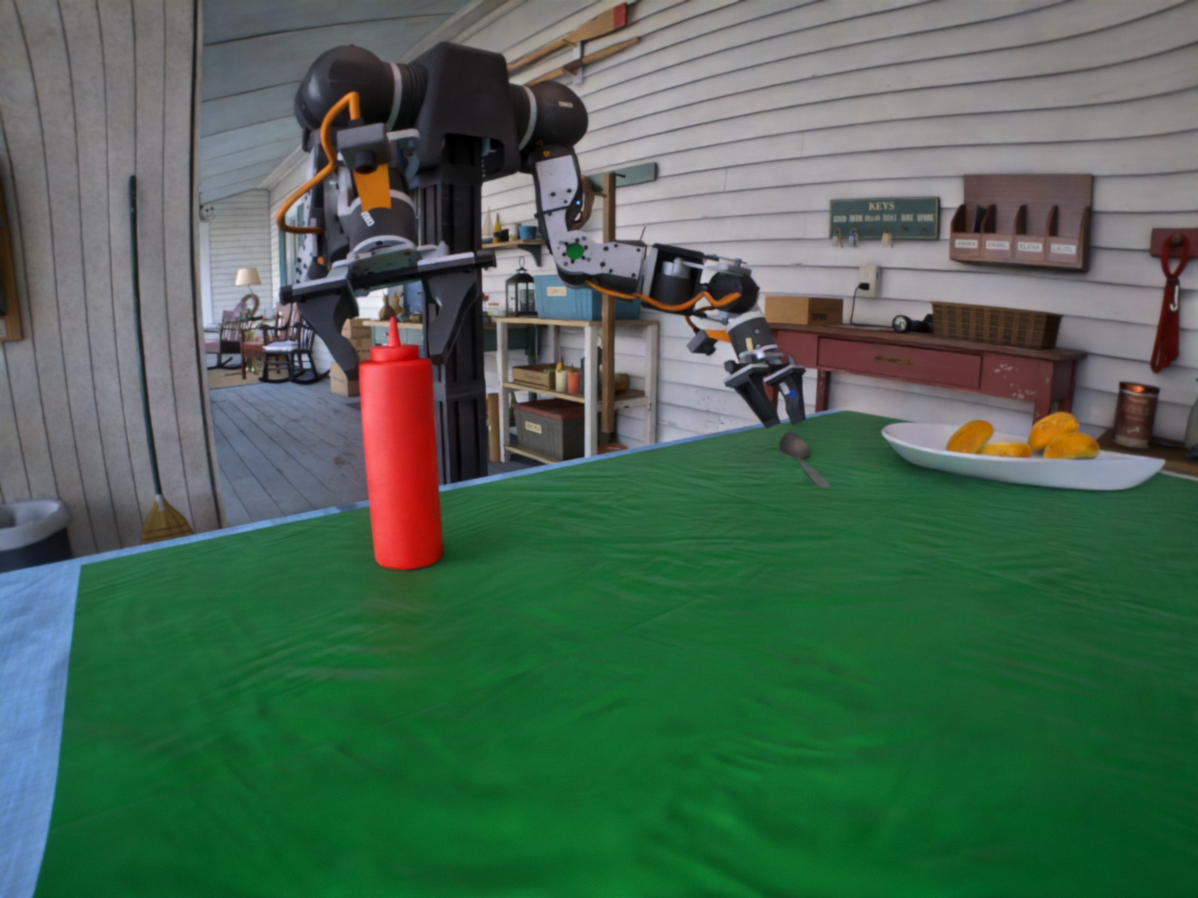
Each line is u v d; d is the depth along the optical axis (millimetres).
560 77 3326
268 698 313
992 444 705
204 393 1904
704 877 213
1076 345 1653
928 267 2000
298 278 685
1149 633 352
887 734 290
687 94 2668
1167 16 1294
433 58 681
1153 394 1298
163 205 1684
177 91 1607
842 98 2104
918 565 490
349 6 2990
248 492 2999
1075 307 1634
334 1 2845
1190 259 1351
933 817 231
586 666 361
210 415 1931
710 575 482
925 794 246
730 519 602
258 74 3654
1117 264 1507
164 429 1842
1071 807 221
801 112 2258
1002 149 1707
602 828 240
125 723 273
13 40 1328
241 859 205
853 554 516
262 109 4610
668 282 834
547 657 370
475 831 236
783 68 2265
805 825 236
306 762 268
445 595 445
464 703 323
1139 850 195
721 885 209
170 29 1539
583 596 448
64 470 1644
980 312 1538
